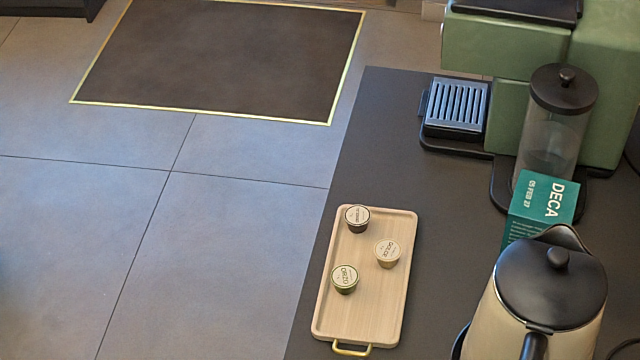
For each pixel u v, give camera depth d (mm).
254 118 2403
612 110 1019
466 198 1113
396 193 1112
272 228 2192
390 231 1070
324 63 2538
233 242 2163
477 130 1120
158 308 2048
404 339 995
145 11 2663
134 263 2115
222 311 2052
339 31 2626
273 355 1995
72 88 2458
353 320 998
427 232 1080
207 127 2379
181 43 2574
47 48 2562
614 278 1058
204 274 2107
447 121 1126
